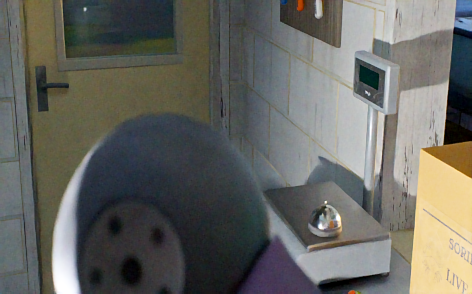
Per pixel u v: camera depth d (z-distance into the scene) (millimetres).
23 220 2726
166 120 273
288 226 1595
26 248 2756
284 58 2413
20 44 2560
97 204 248
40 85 2718
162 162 249
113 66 2847
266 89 2627
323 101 2110
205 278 243
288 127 2425
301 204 1692
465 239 1109
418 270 1248
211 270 243
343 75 1957
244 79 2900
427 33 1715
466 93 4640
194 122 275
